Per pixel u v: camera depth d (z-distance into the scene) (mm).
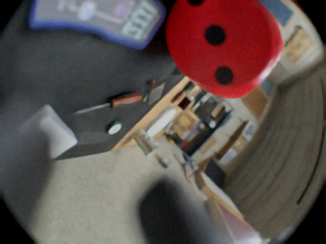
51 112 80
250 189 1181
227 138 2410
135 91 216
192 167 1096
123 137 373
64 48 58
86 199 149
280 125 1505
